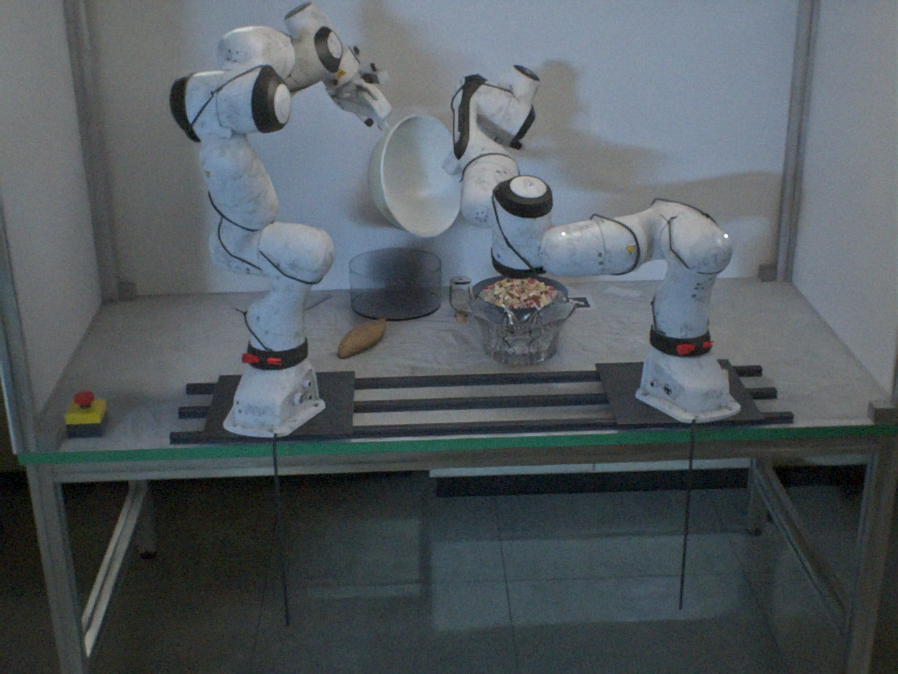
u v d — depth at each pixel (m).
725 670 3.014
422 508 3.724
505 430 2.501
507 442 2.498
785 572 3.392
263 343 2.480
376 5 2.983
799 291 3.207
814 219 3.080
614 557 3.470
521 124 2.712
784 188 3.181
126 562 3.127
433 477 3.894
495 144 2.581
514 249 2.436
